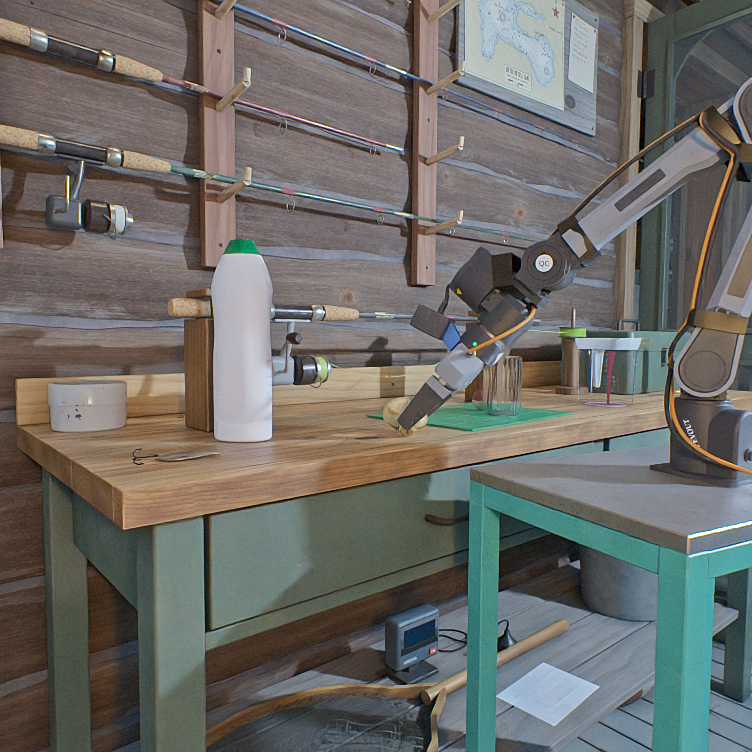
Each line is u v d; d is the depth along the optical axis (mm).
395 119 1377
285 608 662
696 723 500
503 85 1581
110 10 981
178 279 1076
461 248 1539
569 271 752
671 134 684
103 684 1032
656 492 618
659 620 507
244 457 678
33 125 925
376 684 1216
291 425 926
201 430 865
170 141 1058
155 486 544
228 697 1188
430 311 802
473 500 730
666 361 1551
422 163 1401
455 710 1133
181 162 1078
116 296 1013
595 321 1970
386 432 863
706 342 666
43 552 961
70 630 919
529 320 786
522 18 1616
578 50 1786
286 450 721
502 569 1722
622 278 2005
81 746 938
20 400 900
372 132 1343
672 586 495
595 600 1545
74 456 677
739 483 648
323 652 1336
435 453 770
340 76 1279
